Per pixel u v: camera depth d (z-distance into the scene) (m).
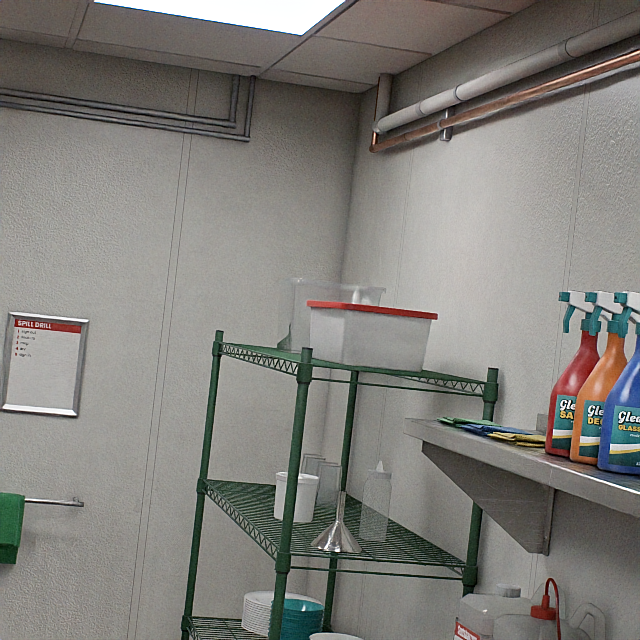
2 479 4.489
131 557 4.590
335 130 4.712
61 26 4.120
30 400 4.498
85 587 4.558
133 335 4.574
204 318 4.626
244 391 4.662
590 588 2.611
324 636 3.613
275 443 4.691
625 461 2.061
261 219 4.661
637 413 2.063
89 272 4.536
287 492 3.058
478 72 3.566
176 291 4.602
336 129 4.712
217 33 3.965
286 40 3.957
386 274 4.188
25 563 4.512
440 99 3.675
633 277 2.579
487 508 2.807
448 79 3.805
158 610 4.614
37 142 4.489
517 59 3.300
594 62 2.860
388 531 3.578
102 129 4.535
